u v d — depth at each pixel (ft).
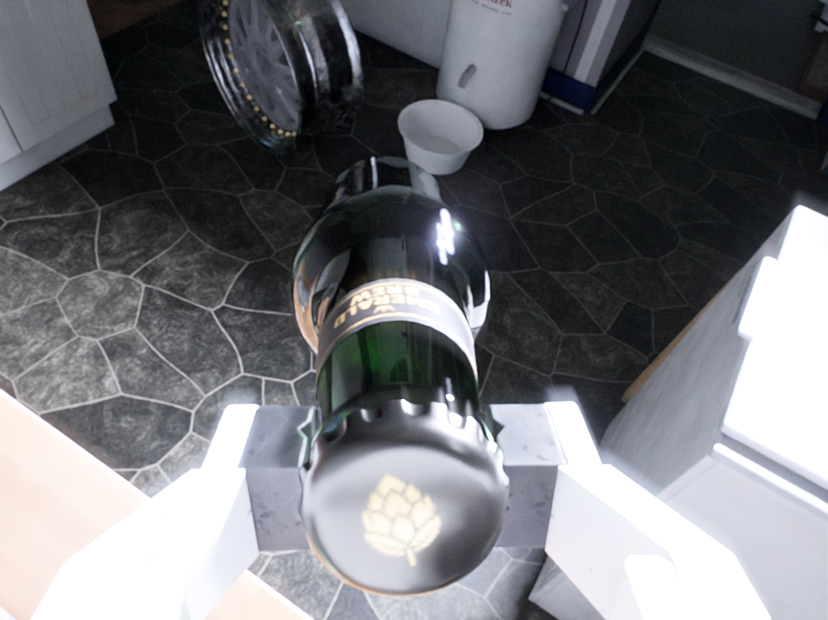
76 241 5.101
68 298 4.768
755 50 8.486
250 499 0.303
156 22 7.089
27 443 1.188
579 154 6.651
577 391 4.855
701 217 6.286
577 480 0.286
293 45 4.985
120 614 0.221
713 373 2.536
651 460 2.724
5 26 4.509
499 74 5.979
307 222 5.558
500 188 6.164
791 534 2.074
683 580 0.235
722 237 6.146
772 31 8.873
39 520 1.110
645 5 7.040
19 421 1.211
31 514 1.114
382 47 7.392
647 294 5.564
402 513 0.255
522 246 5.723
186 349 4.634
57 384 4.342
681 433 2.494
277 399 4.485
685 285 5.690
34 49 4.773
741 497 2.084
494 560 4.005
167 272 5.033
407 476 0.249
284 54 5.312
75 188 5.443
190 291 4.950
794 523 2.030
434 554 0.262
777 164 6.988
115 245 5.128
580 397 4.825
